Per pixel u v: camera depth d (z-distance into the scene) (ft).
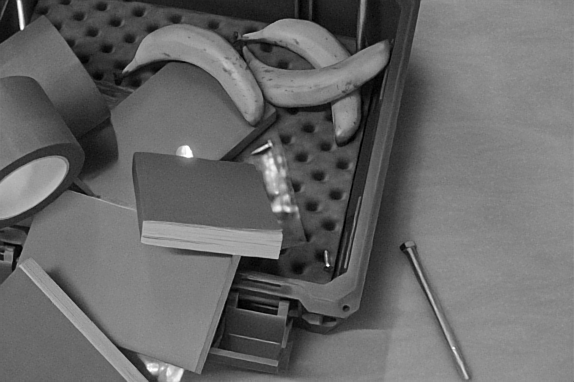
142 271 3.589
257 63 4.179
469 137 4.226
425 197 4.125
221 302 3.560
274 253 3.470
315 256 3.965
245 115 4.036
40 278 3.476
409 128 4.242
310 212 4.029
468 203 4.115
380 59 4.042
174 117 4.086
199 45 4.060
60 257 3.644
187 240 3.422
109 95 4.251
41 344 3.498
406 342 3.899
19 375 3.546
